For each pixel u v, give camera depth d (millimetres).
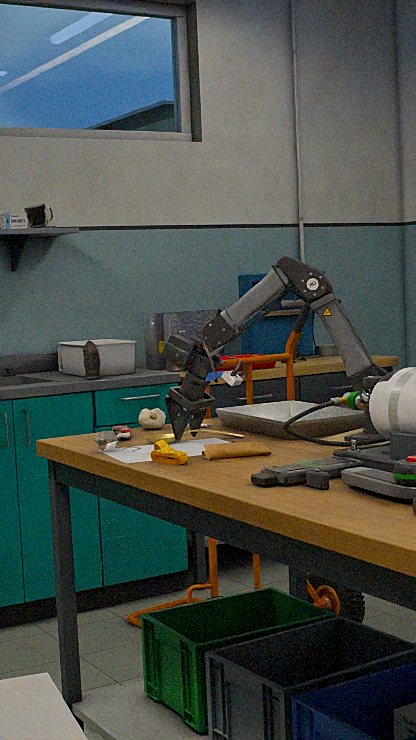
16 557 3859
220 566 4648
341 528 1586
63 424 3928
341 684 2159
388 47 5413
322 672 2561
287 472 1922
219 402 4274
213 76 4890
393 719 2228
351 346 2359
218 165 4930
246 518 1813
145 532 4129
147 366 4621
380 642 2458
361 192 5370
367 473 1850
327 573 1663
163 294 4816
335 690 2146
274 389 4409
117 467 2245
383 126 5422
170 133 4891
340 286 5331
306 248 5211
